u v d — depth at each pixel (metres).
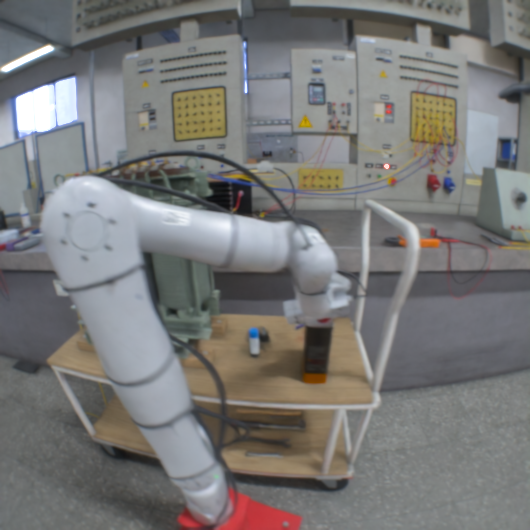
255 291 1.147
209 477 0.363
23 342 1.413
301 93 1.447
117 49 3.684
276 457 0.849
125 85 1.458
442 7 1.076
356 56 1.343
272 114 4.061
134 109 1.517
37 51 2.623
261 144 3.993
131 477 0.888
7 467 0.775
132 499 0.796
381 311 1.149
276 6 3.307
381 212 0.645
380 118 1.451
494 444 0.881
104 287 0.222
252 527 0.725
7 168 2.099
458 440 0.960
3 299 1.297
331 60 1.357
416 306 1.131
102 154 4.404
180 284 0.704
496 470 0.763
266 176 1.643
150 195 0.597
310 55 1.356
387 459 0.953
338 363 0.761
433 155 1.509
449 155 1.443
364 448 1.024
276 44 3.625
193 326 0.779
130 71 1.423
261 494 0.860
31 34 2.659
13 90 3.890
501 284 1.064
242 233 0.323
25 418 1.059
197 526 0.470
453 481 0.784
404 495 0.784
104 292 0.223
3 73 3.541
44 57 3.584
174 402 0.301
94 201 0.199
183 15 1.247
